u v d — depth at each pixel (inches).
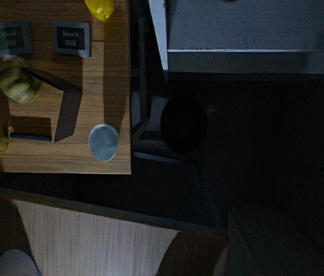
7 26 17.73
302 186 42.76
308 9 13.92
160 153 52.05
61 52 18.02
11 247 22.63
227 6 14.01
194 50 14.83
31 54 18.57
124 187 54.06
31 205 21.59
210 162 52.16
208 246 21.97
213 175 52.79
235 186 53.21
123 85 19.05
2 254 22.69
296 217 44.68
